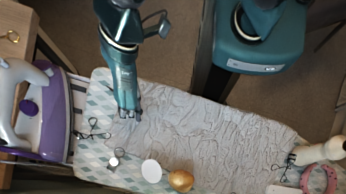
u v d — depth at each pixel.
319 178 0.491
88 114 0.405
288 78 1.356
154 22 1.206
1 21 0.407
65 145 0.403
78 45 1.167
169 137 0.430
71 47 1.163
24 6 0.409
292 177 0.481
